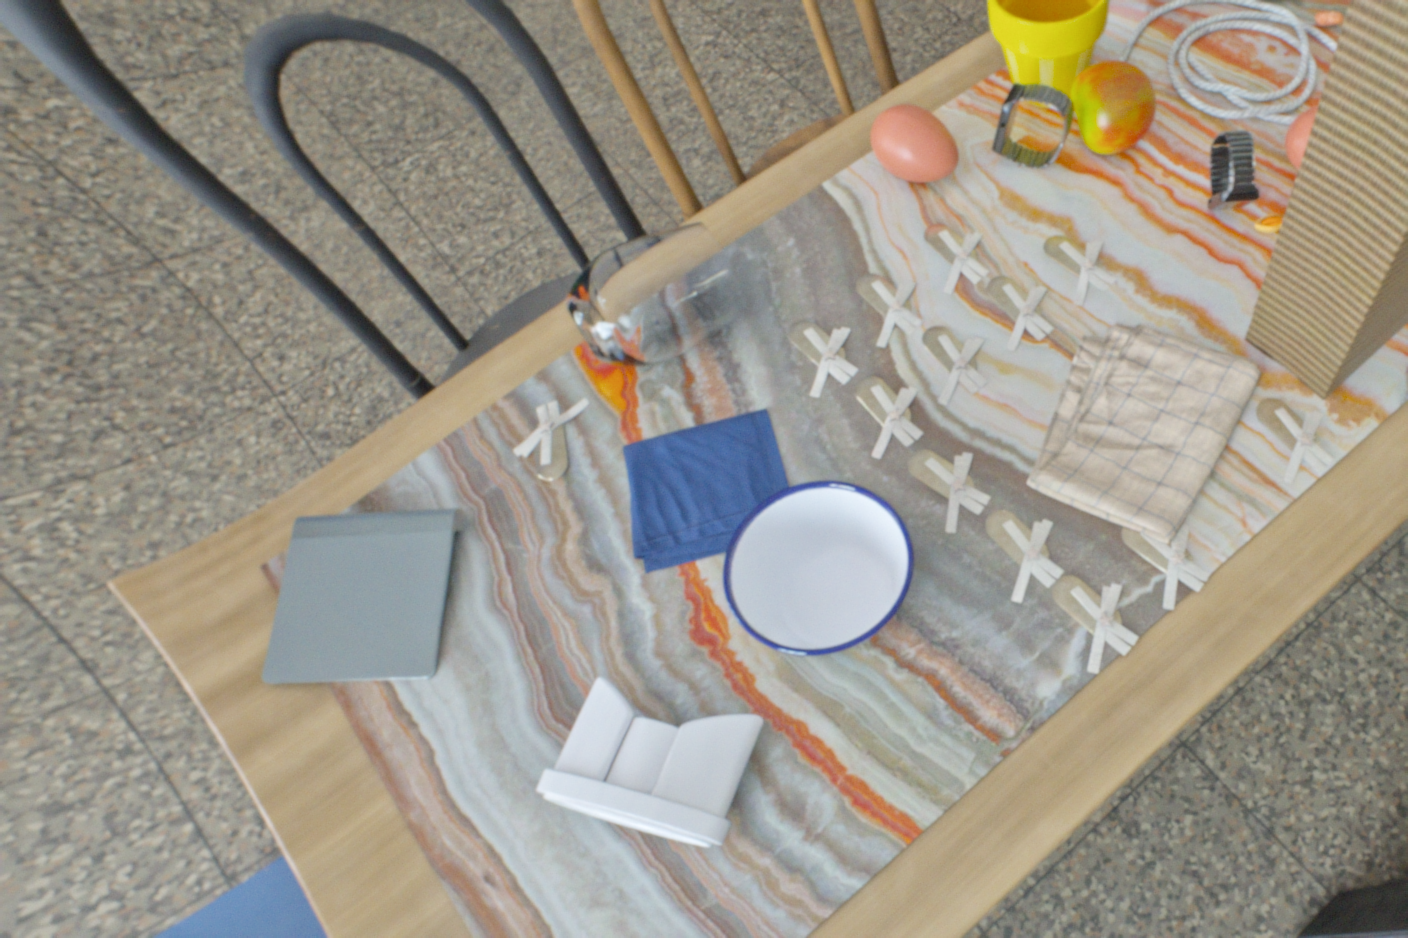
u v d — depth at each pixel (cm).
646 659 62.8
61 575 150.7
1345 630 140.8
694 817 54.4
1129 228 76.3
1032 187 78.4
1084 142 77.7
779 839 57.8
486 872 57.4
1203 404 68.1
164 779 137.0
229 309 172.1
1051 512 66.3
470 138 188.8
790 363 72.0
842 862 57.2
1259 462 67.4
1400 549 145.8
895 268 75.4
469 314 170.0
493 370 73.0
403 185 184.1
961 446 68.7
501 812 58.9
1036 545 64.7
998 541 65.2
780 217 77.9
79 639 146.2
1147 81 74.5
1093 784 58.8
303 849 58.5
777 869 57.1
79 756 138.9
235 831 133.4
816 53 194.7
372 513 65.9
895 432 69.0
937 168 75.5
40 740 140.2
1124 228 76.3
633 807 53.8
